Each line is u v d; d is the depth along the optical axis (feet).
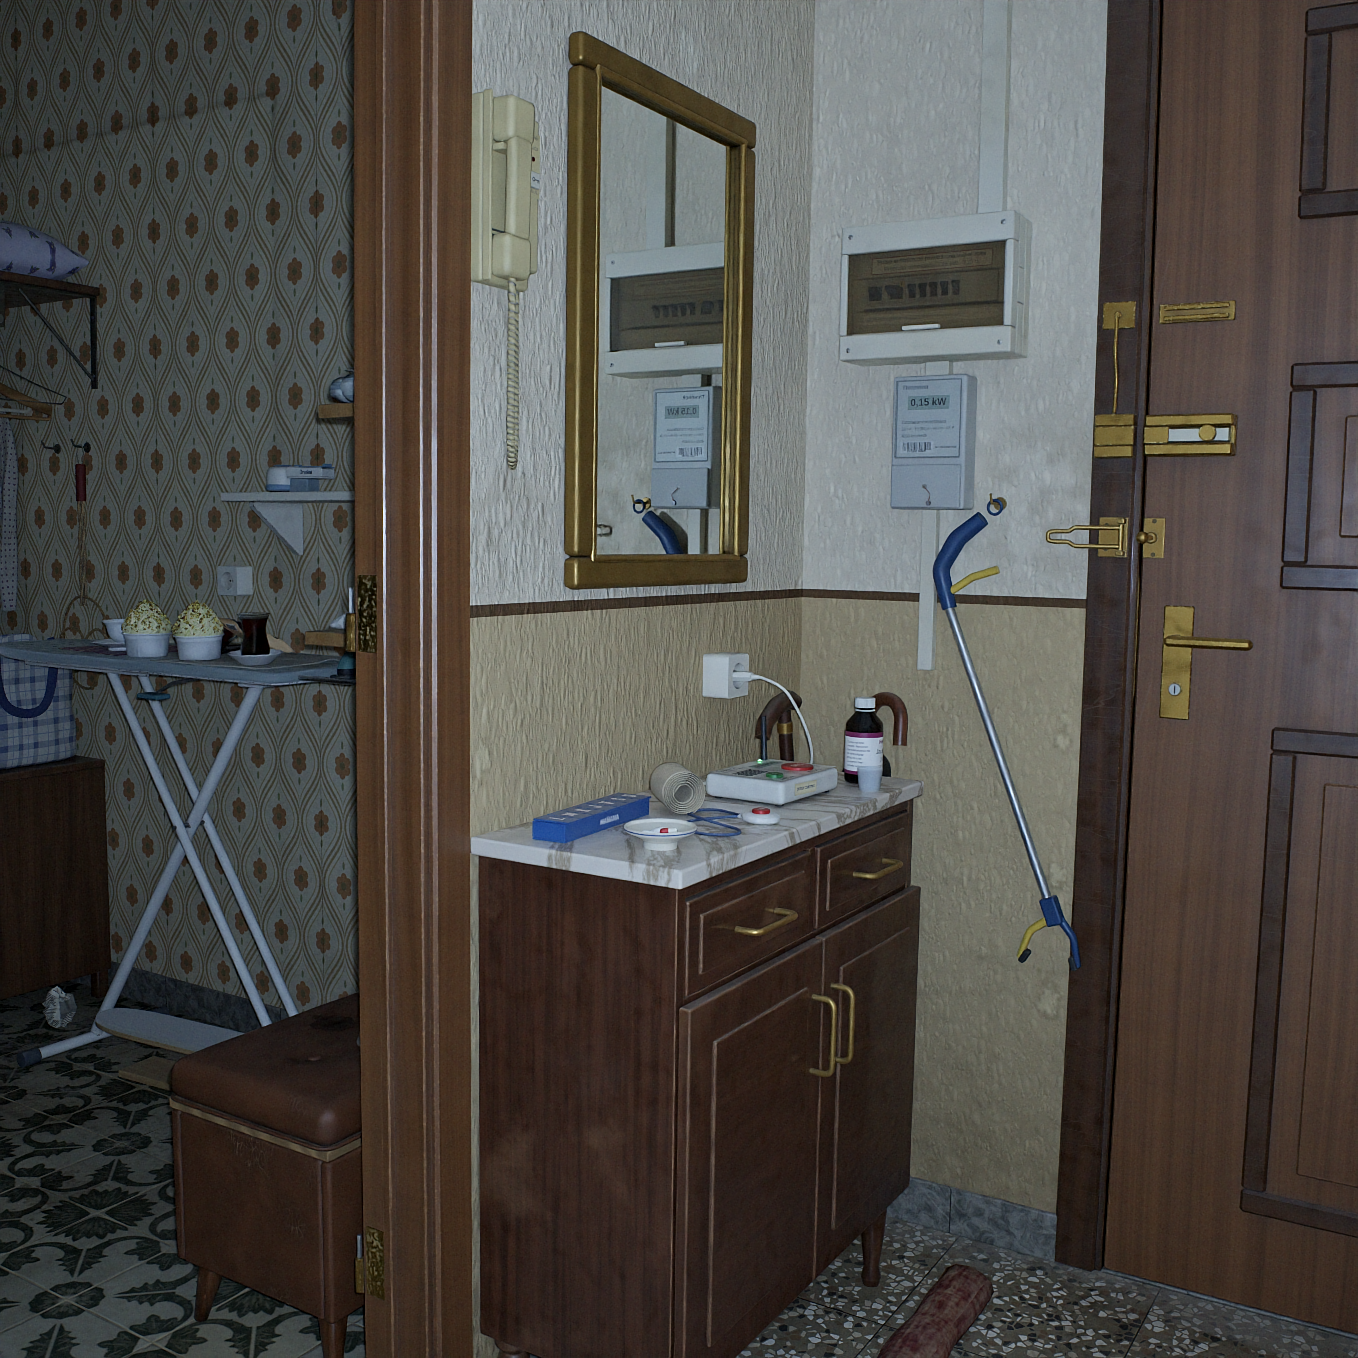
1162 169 6.685
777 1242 5.766
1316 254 6.359
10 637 11.220
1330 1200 6.646
